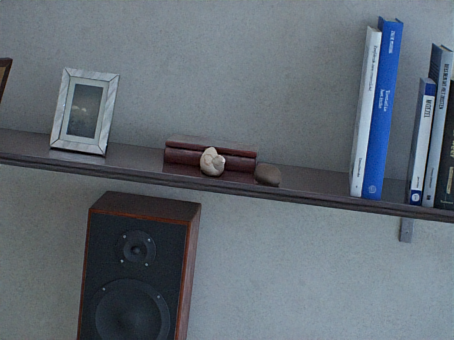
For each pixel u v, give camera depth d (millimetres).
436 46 2292
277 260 2516
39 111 2508
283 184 2256
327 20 2437
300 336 2535
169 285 2309
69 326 2570
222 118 2482
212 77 2471
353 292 2514
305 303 2524
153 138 2498
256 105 2473
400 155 2466
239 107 2476
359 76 2449
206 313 2543
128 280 2311
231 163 2331
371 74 2184
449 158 2195
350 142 2469
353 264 2505
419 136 2195
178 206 2414
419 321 2512
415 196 2210
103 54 2481
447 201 2206
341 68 2449
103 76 2338
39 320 2573
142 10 2462
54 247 2547
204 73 2471
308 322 2530
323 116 2466
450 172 2198
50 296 2563
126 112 2495
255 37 2453
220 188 2210
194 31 2460
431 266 2494
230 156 2330
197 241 2485
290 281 2520
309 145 2477
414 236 2487
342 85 2454
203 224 2516
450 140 2191
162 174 2215
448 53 2163
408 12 2423
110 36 2474
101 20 2471
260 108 2473
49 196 2532
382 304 2513
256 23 2449
